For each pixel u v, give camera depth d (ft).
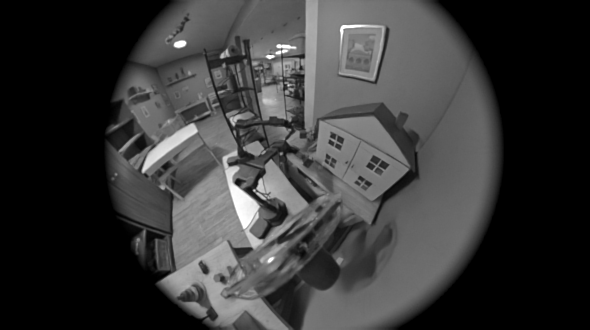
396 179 1.330
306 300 0.953
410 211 0.967
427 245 0.399
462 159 0.441
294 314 0.673
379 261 0.785
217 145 6.756
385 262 0.691
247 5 2.409
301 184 4.073
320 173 2.640
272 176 2.704
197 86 9.199
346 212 3.184
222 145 6.755
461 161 0.449
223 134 7.910
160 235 1.425
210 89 10.820
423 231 0.550
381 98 1.859
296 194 2.345
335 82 2.484
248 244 2.663
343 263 1.446
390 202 1.756
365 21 1.096
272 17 3.537
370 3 0.772
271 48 13.658
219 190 4.137
